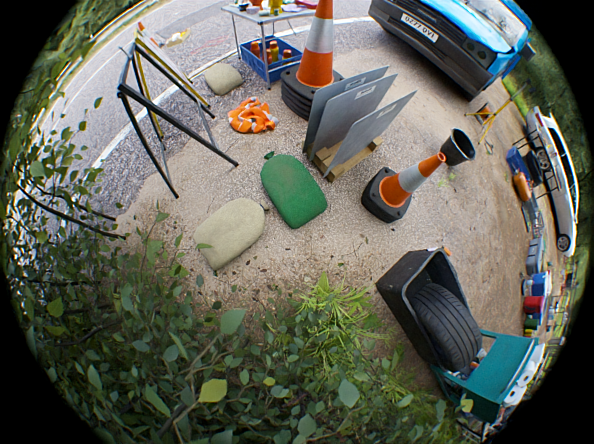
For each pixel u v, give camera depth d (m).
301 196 1.113
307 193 1.119
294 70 1.198
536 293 0.886
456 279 0.792
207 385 0.162
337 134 1.144
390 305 1.018
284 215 1.104
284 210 1.101
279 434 0.230
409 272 0.878
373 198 1.084
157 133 1.086
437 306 0.657
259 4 0.785
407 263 0.995
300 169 1.159
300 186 1.124
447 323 0.559
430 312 0.668
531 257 1.062
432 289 0.783
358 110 0.985
